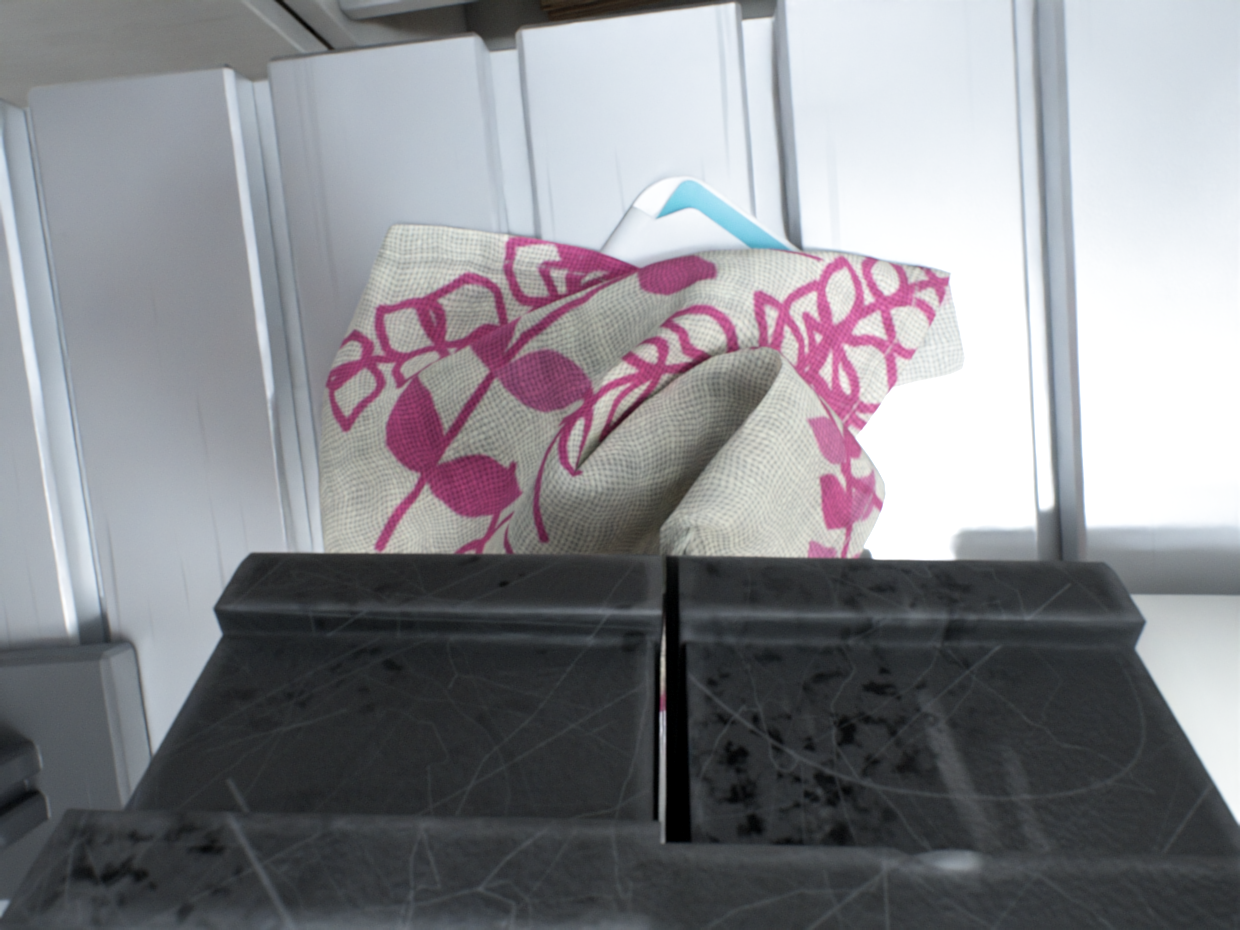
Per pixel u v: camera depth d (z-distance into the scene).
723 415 0.168
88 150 0.214
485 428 0.189
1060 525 0.218
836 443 0.163
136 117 0.212
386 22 0.658
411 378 0.198
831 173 0.202
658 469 0.159
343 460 0.199
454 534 0.190
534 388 0.183
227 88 0.210
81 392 0.220
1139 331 0.201
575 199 0.207
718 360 0.164
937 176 0.200
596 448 0.164
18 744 0.217
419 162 0.208
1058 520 0.218
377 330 0.206
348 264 0.212
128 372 0.219
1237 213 0.197
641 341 0.172
